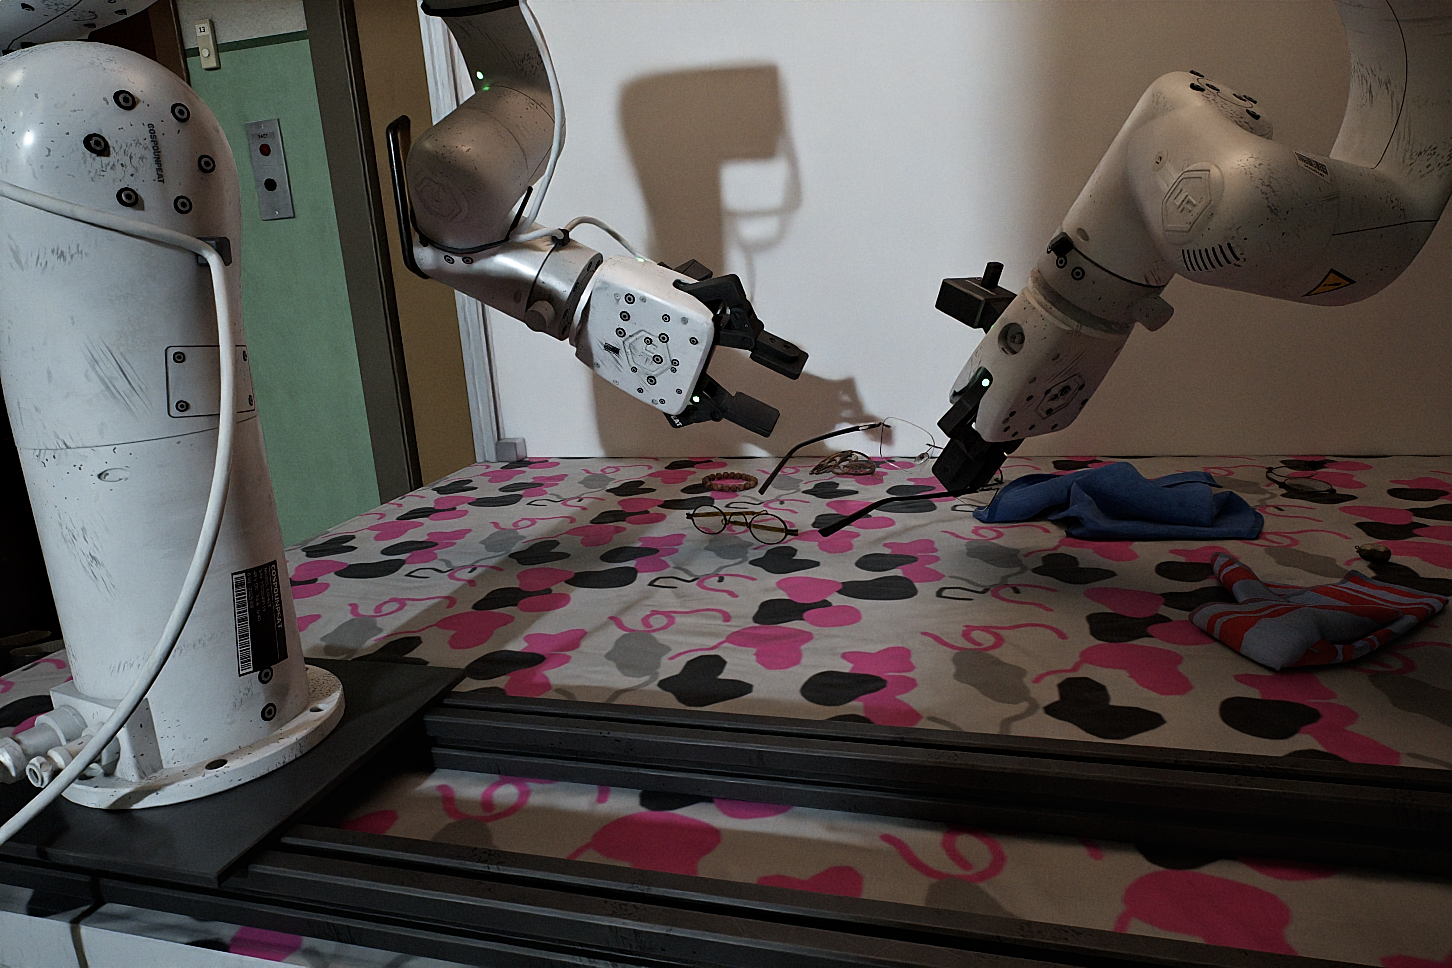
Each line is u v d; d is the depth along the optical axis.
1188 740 0.466
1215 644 0.568
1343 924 0.340
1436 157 0.481
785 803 0.433
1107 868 0.378
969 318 0.670
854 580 0.715
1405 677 0.513
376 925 0.357
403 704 0.482
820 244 1.068
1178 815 0.388
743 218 1.085
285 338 1.773
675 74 1.068
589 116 1.107
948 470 0.709
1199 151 0.482
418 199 0.660
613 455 1.204
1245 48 0.910
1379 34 0.486
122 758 0.405
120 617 0.398
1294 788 0.371
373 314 1.699
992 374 0.624
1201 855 0.382
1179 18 0.920
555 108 0.648
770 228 1.079
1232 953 0.291
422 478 1.789
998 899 0.365
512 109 0.676
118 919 0.389
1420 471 0.897
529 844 0.420
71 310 0.368
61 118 0.349
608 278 0.696
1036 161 0.985
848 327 1.082
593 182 1.125
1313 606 0.561
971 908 0.361
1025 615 0.629
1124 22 0.933
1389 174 0.497
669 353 0.712
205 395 0.402
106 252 0.367
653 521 0.907
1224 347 0.978
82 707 0.411
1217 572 0.653
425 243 0.689
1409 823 0.358
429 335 1.711
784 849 0.404
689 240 1.109
